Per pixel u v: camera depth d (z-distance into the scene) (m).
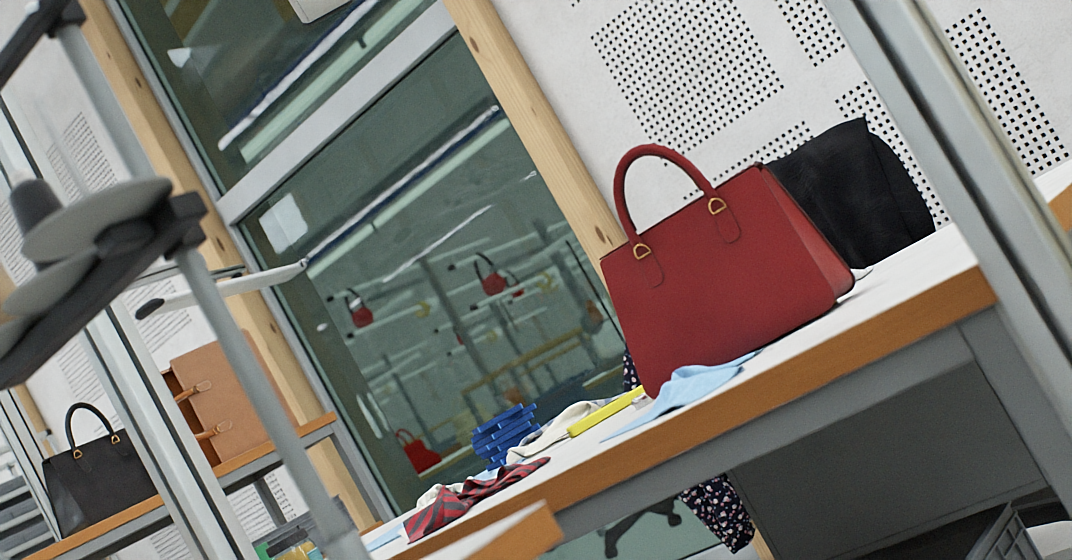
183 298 4.084
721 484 3.349
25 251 0.988
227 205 5.258
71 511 3.062
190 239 1.080
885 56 1.070
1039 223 1.040
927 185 3.584
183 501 1.782
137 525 2.963
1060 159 3.376
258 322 5.215
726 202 1.657
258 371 1.076
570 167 4.152
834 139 2.868
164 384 1.831
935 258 1.496
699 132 3.949
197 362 3.495
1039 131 3.377
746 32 3.781
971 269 1.153
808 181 2.892
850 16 1.077
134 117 5.317
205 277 1.083
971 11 3.401
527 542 0.943
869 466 1.669
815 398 1.285
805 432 1.301
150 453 1.811
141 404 1.790
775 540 1.778
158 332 5.746
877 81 1.078
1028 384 1.159
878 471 1.663
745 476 1.780
